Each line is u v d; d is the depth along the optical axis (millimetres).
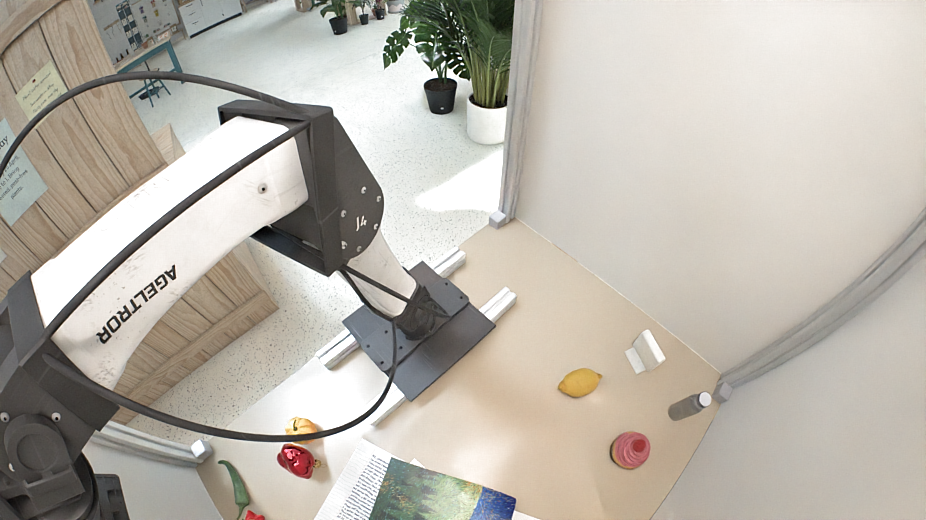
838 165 242
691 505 354
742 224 393
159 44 2915
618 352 604
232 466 455
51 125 440
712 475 370
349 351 598
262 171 169
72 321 82
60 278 84
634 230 559
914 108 126
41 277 81
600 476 473
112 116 595
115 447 279
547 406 550
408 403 554
